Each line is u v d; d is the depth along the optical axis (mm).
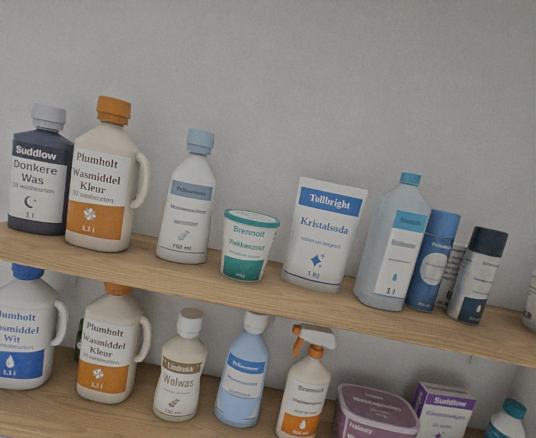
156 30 702
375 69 705
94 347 659
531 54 693
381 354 816
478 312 615
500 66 698
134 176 608
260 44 702
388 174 742
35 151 597
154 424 655
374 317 564
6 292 636
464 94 709
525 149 725
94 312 650
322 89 714
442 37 691
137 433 627
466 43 692
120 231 608
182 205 611
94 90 726
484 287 606
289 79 712
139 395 721
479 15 682
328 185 631
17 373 660
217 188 756
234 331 815
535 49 691
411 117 720
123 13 698
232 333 816
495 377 819
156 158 748
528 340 605
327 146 734
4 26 708
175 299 805
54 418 622
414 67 702
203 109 727
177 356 643
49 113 597
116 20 701
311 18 691
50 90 728
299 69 708
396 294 600
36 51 715
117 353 659
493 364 814
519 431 681
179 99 725
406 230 578
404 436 645
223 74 714
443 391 734
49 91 729
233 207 763
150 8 695
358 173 743
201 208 620
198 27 699
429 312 646
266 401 784
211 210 641
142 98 726
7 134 747
